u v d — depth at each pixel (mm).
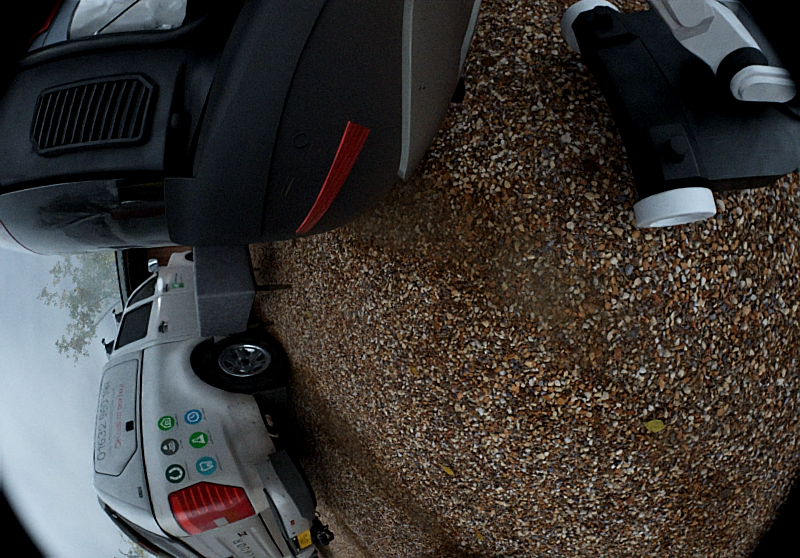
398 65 272
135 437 838
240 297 1595
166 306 2110
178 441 970
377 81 273
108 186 167
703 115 183
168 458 843
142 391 1148
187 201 273
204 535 692
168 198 251
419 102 329
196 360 1745
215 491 819
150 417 1007
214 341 2013
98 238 218
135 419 939
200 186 257
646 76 240
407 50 253
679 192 259
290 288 1868
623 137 373
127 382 1137
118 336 1593
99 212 181
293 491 1013
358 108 288
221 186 269
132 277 4501
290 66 196
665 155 257
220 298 1483
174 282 2625
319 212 425
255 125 227
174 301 2248
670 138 224
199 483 815
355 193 438
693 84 171
